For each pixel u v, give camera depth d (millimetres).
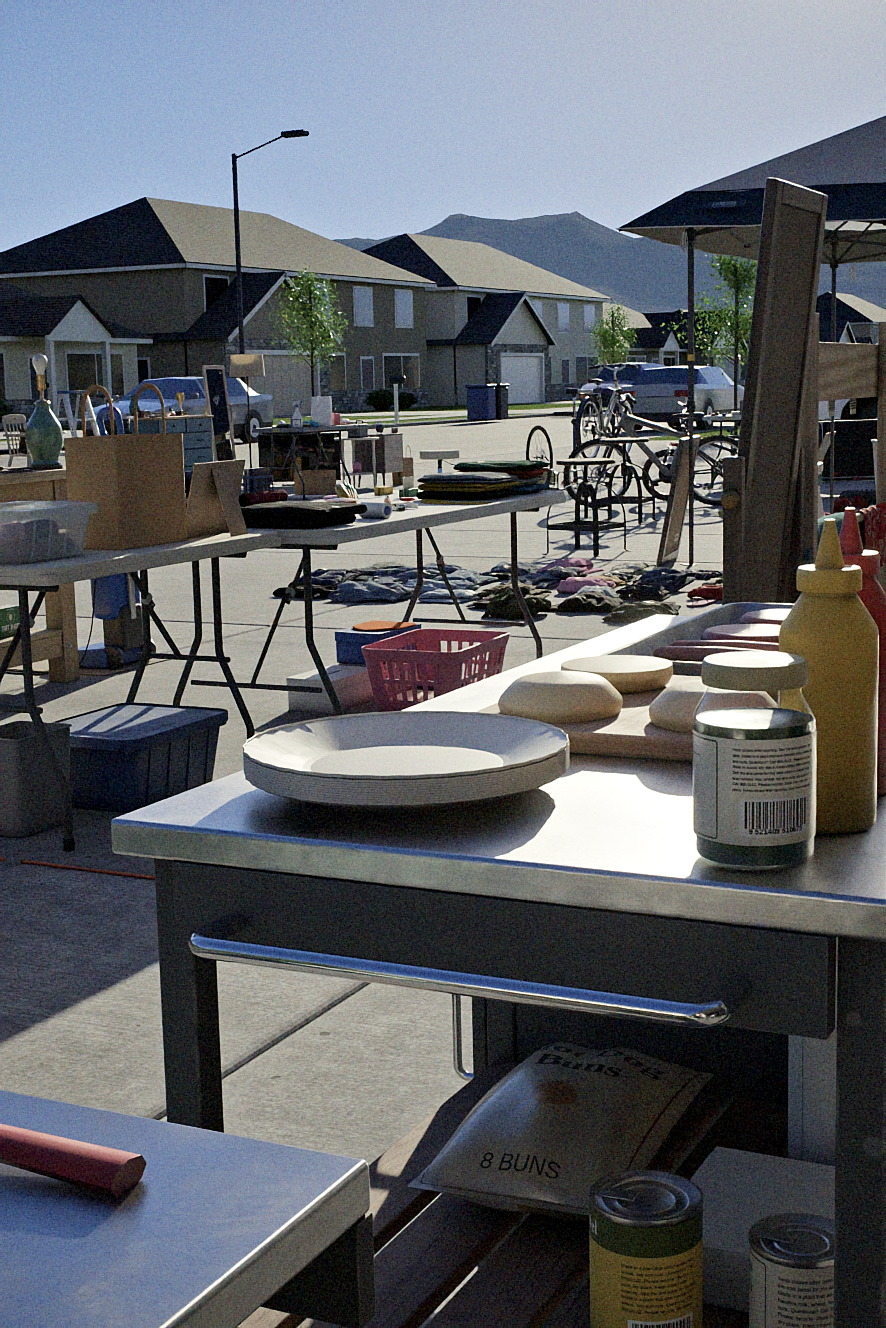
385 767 1258
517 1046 1729
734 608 2088
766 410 3691
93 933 3885
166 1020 1235
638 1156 1410
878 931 982
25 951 3771
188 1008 1225
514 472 6718
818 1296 1122
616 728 1383
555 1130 1402
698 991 1035
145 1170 627
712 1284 1260
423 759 1281
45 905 4105
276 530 5381
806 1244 1149
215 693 6896
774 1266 1127
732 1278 1253
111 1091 3007
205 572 11422
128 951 3754
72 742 4948
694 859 1070
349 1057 3134
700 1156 1507
